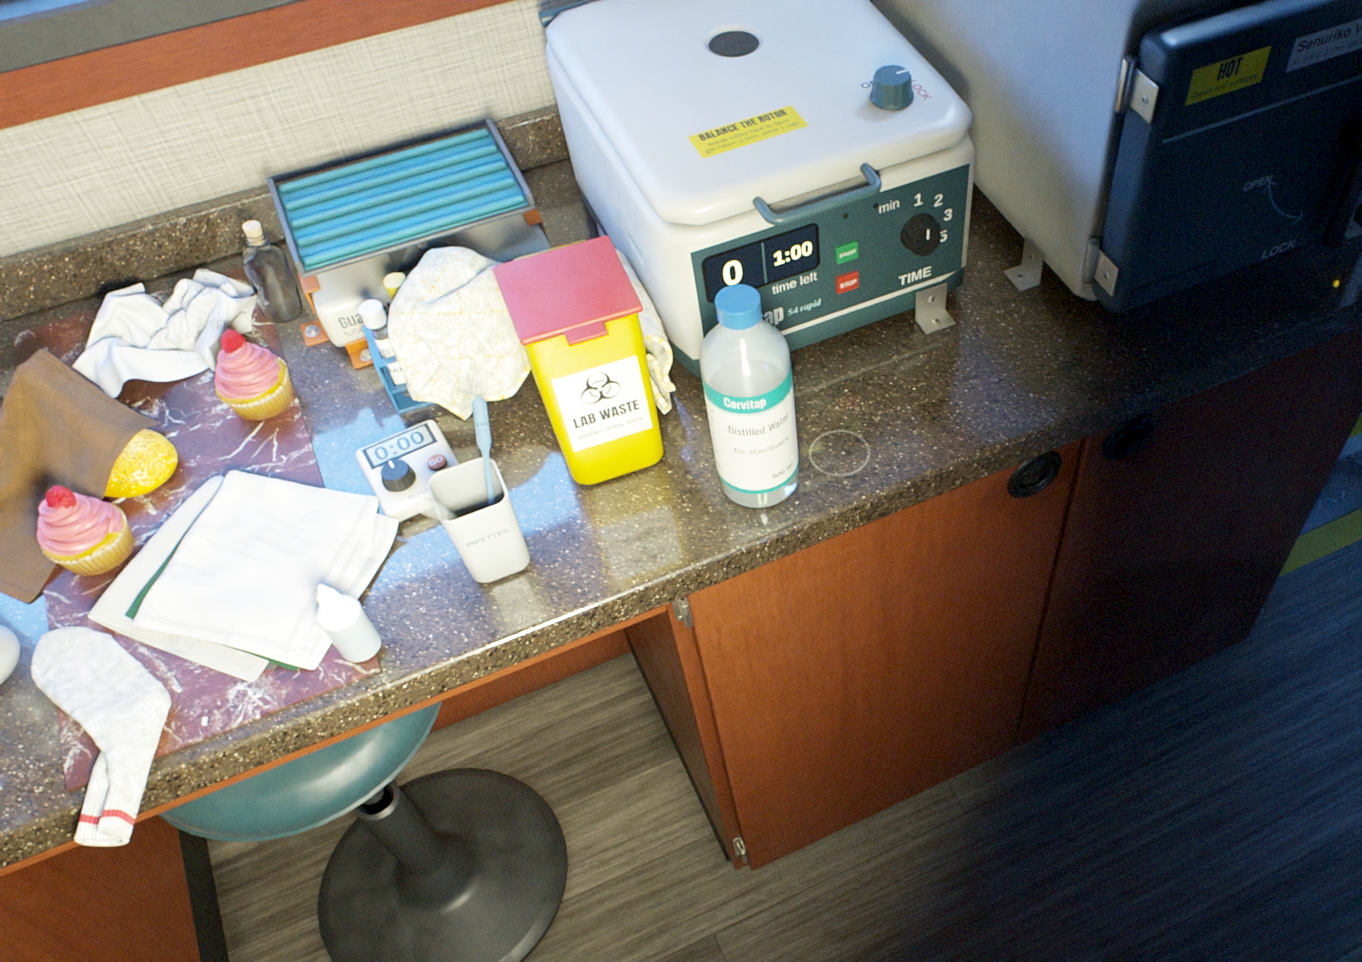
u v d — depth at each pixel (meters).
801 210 0.935
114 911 1.407
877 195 1.000
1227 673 1.952
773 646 1.197
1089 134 0.992
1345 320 1.159
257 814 1.164
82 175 1.104
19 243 1.124
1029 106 1.062
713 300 1.005
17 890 1.215
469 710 1.904
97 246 1.140
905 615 1.275
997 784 1.840
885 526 1.123
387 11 1.112
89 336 1.138
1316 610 2.023
